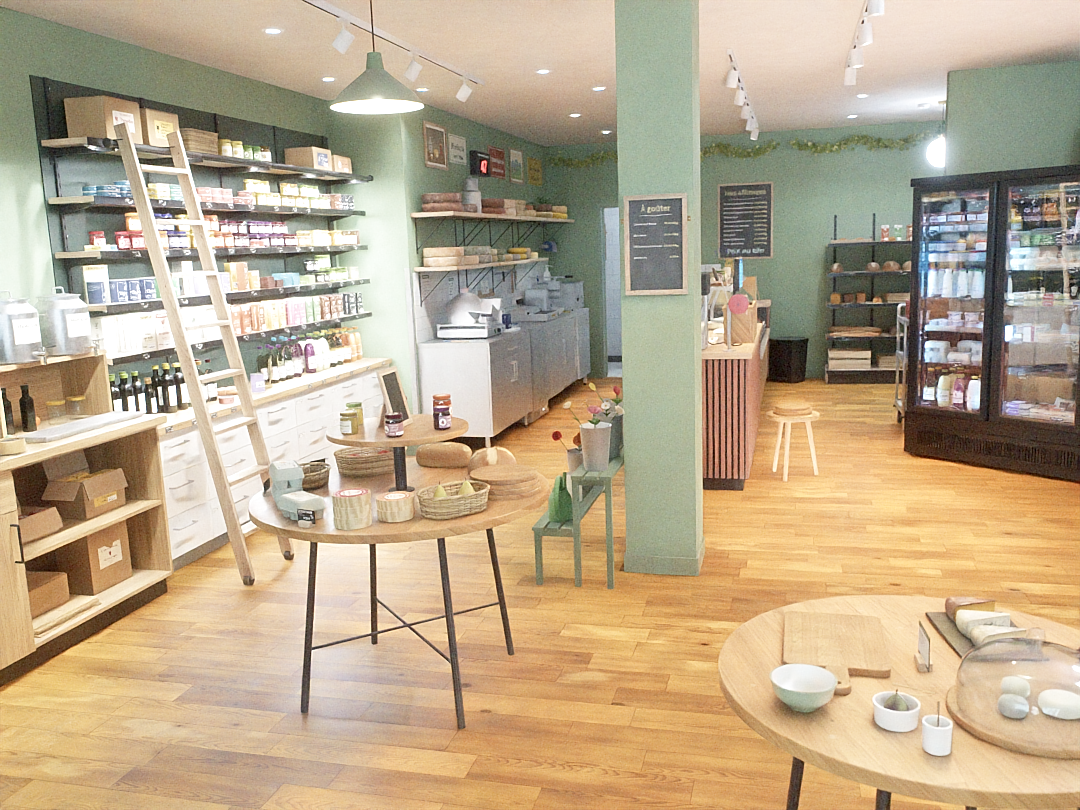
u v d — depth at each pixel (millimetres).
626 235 4481
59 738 3329
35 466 4545
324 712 3445
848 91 7893
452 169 8327
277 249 6121
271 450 5858
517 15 4861
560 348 9702
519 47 5648
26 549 3924
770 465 6905
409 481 3666
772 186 10767
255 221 6055
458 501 3127
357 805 2859
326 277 6830
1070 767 1639
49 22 4616
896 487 6185
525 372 8445
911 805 2757
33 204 4529
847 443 7533
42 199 4582
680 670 3674
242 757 3157
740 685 1982
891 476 6467
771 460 7057
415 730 3291
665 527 4703
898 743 1735
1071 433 6072
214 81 5926
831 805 2771
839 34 5621
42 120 4568
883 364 10436
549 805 2822
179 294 5195
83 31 4836
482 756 3107
